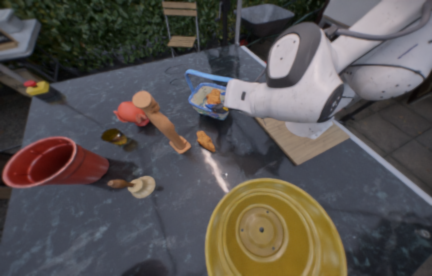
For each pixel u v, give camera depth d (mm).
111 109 664
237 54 955
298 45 193
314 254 336
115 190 473
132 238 404
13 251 383
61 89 729
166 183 489
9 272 361
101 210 440
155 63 874
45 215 429
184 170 515
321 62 195
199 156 546
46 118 626
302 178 510
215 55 941
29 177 378
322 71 196
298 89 212
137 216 434
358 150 578
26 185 332
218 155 550
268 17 2232
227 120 645
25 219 423
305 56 194
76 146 401
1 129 1502
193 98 585
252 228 415
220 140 587
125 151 550
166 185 485
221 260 321
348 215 449
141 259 380
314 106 200
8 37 1035
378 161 553
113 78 787
